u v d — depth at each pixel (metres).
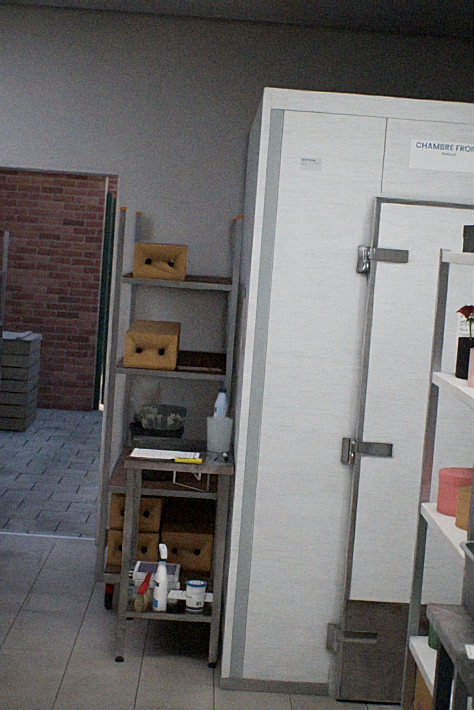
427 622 5.374
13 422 11.821
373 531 5.339
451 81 7.595
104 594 6.482
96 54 7.547
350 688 5.392
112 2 7.258
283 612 5.435
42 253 13.309
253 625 5.437
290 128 5.266
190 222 7.638
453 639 3.186
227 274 7.668
